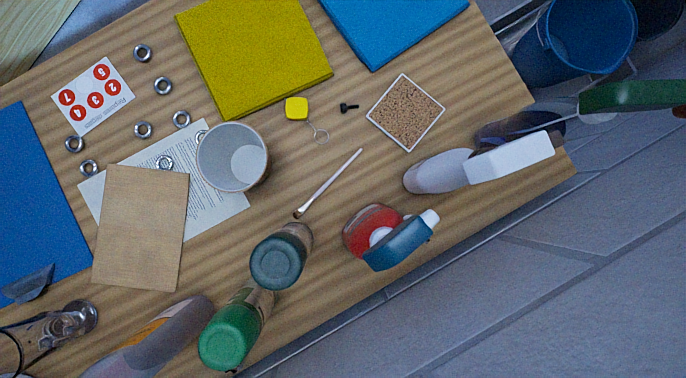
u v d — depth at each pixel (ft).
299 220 1.870
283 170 1.876
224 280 1.864
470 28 1.889
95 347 1.859
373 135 1.878
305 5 1.894
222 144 1.692
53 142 1.882
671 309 0.813
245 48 1.850
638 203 1.358
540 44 3.411
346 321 1.889
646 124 2.244
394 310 1.679
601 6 3.522
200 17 1.847
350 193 1.872
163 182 1.846
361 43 1.846
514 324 1.081
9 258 1.860
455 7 1.848
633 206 1.358
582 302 1.003
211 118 1.882
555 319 0.999
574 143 2.821
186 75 1.888
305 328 1.858
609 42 3.586
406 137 1.851
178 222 1.856
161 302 1.863
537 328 1.006
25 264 1.859
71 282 1.866
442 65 1.885
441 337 1.239
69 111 1.881
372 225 1.292
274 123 1.881
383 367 1.263
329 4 1.843
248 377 1.910
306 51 1.846
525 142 0.997
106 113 1.880
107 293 1.864
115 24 1.894
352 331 1.719
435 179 1.426
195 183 1.874
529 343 0.967
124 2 4.887
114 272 1.851
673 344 0.729
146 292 1.864
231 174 1.833
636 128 2.282
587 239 1.318
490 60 1.885
